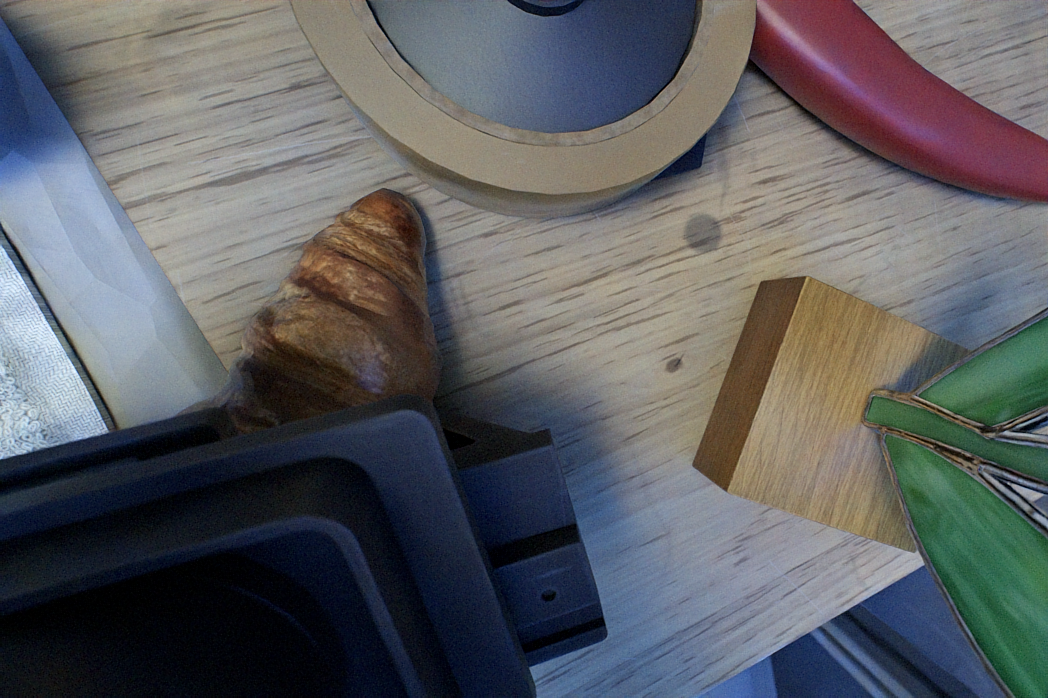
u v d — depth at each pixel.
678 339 0.246
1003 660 0.143
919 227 0.274
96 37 0.190
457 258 0.222
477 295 0.224
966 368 0.187
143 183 0.195
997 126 0.252
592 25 0.180
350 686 0.132
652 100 0.203
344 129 0.210
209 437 0.126
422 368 0.193
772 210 0.254
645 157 0.185
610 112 0.185
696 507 0.252
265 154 0.204
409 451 0.122
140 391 0.197
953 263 0.280
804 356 0.218
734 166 0.249
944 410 0.187
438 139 0.169
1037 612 0.140
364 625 0.129
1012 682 0.139
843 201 0.263
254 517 0.103
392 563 0.119
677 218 0.243
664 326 0.244
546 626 0.165
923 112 0.239
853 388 0.224
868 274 0.268
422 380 0.194
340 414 0.121
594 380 0.238
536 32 0.175
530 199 0.186
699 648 0.255
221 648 0.102
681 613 0.252
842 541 0.271
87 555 0.100
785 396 0.217
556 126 0.181
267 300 0.206
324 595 0.125
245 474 0.114
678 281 0.245
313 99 0.207
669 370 0.246
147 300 0.196
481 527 0.157
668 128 0.187
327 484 0.110
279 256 0.206
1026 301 0.293
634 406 0.242
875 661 0.637
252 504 0.106
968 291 0.283
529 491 0.158
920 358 0.232
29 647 0.090
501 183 0.174
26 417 0.186
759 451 0.215
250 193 0.203
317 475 0.112
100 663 0.090
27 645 0.090
